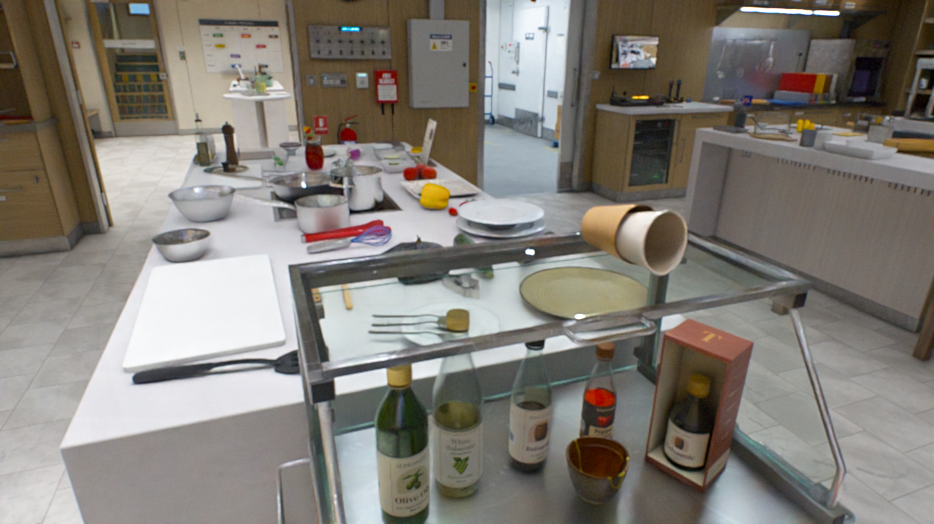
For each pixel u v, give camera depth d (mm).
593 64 5522
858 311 3330
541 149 8471
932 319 2735
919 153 3136
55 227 3964
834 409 2414
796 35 6298
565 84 5614
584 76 5552
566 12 8320
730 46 6028
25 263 3861
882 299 3198
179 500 871
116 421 832
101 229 4460
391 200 2027
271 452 900
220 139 8932
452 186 2223
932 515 1868
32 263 3863
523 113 9896
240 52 9141
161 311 1145
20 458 2062
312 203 1757
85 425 822
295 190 1950
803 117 5975
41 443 2140
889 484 1999
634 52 2133
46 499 1879
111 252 4086
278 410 878
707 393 779
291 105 9714
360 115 4886
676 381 840
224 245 1561
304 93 4660
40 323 3047
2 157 3713
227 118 9425
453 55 4852
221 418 848
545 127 9355
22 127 3679
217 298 1207
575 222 4949
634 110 5182
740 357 726
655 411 817
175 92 9021
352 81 4763
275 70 9419
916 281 3016
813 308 3360
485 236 1667
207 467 868
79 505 816
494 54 10695
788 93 6229
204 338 1043
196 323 1098
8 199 3806
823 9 5863
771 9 5696
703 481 780
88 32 8347
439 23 4715
